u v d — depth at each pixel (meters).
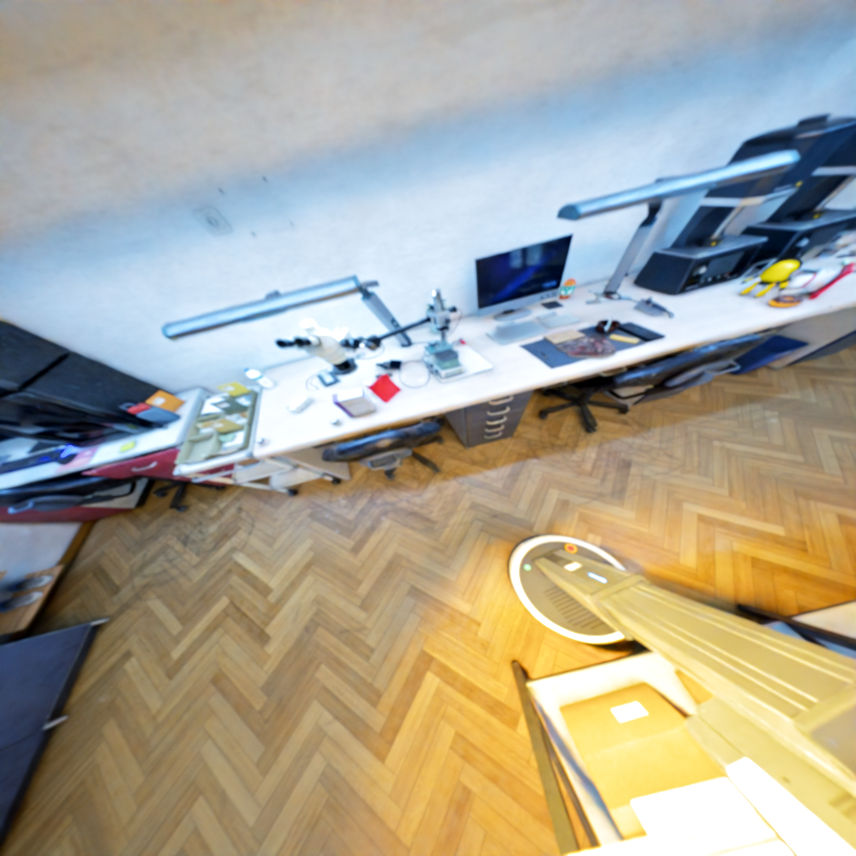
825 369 1.805
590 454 1.693
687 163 1.090
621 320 1.265
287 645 1.286
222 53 0.622
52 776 1.120
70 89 0.619
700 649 0.344
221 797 0.993
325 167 0.845
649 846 0.416
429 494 1.710
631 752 0.682
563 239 1.135
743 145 0.934
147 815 0.996
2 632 1.429
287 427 1.176
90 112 0.654
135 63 0.609
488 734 0.978
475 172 0.950
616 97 0.854
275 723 1.105
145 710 1.215
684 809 0.473
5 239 0.826
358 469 1.964
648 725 0.726
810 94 0.970
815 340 1.638
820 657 0.273
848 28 0.832
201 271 1.037
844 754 0.210
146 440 1.315
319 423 1.153
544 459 1.730
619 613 0.503
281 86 0.684
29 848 0.995
